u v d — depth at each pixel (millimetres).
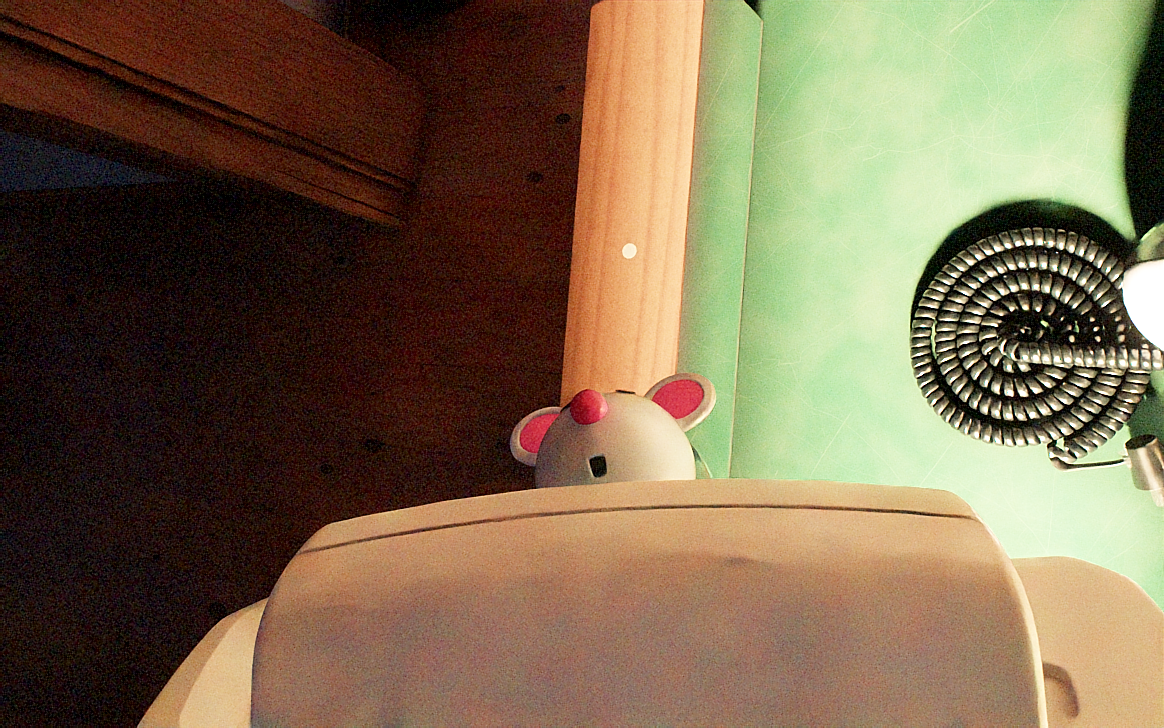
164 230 2050
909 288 577
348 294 1790
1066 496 529
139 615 1993
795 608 66
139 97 1210
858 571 67
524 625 67
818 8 618
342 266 1802
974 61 570
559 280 1574
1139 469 495
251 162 1391
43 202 2189
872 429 581
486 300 1641
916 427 569
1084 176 537
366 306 1767
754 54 596
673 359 596
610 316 620
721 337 588
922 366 558
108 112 1172
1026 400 534
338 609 70
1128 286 475
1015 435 532
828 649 66
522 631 67
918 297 575
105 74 1148
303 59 1438
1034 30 556
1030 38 556
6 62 1054
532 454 277
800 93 619
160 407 2012
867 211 593
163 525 1979
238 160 1368
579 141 1577
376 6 1768
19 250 2297
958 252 566
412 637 68
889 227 586
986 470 550
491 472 1608
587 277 634
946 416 550
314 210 1595
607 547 70
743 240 591
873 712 65
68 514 2130
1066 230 540
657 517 72
